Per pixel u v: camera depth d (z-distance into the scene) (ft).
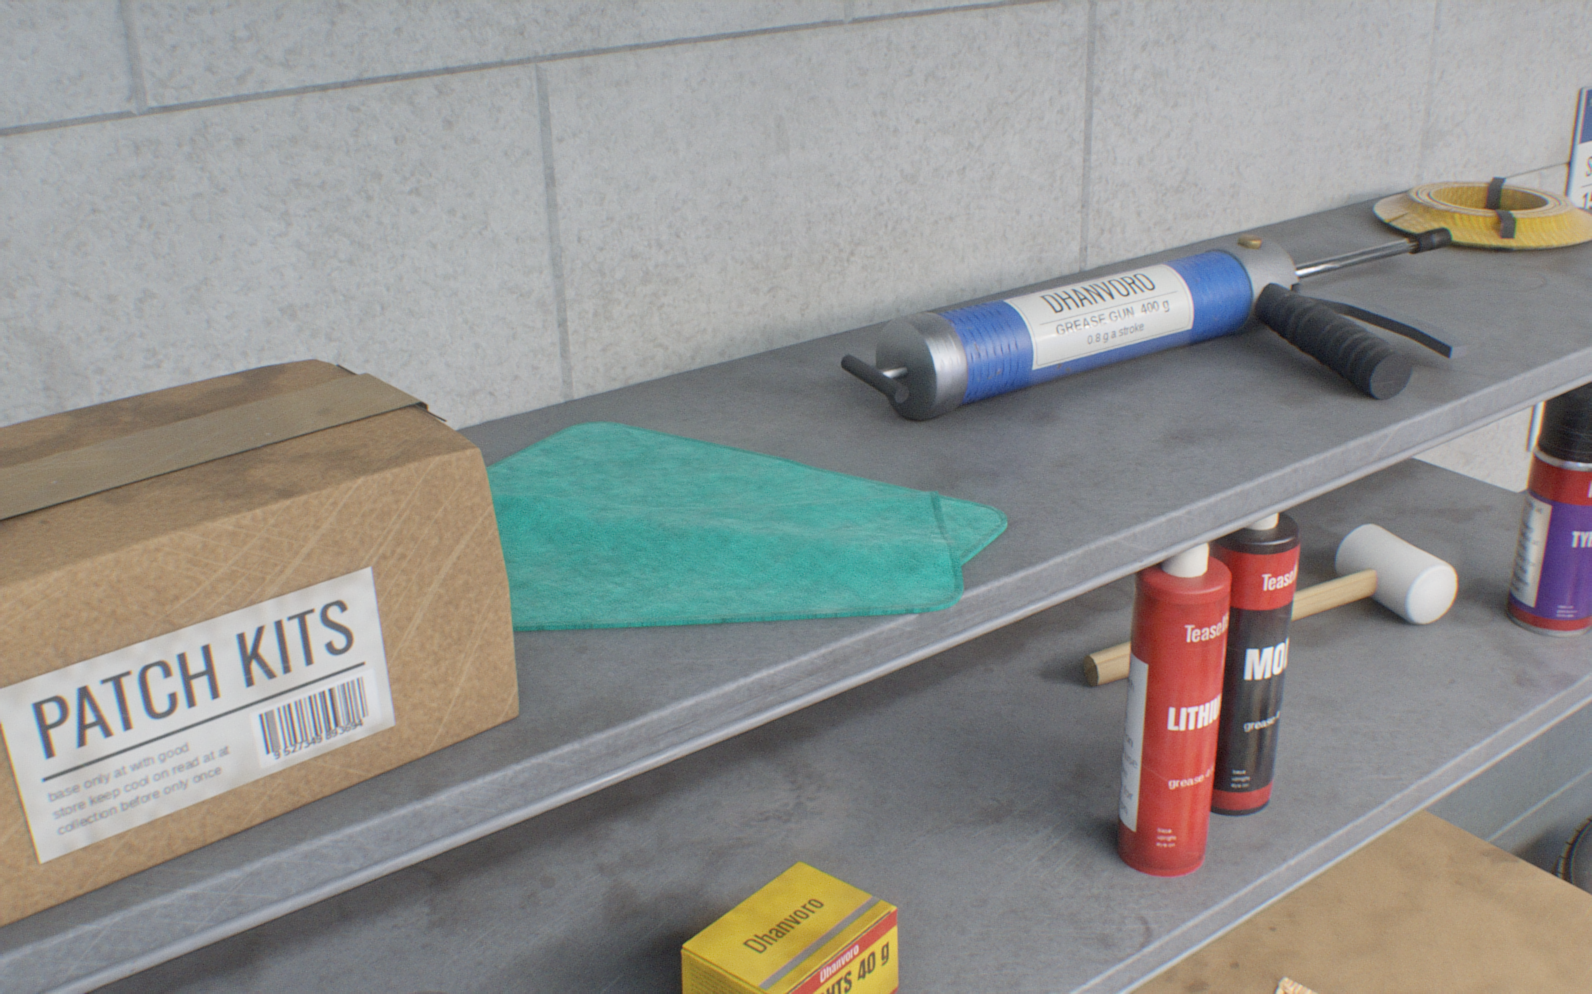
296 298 2.807
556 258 3.105
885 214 3.557
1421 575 4.038
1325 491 2.854
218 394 2.095
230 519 1.728
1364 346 3.072
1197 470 2.775
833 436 2.962
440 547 1.914
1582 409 3.812
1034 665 3.987
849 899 2.840
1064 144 3.826
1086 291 3.152
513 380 3.120
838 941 2.734
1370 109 4.523
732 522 2.534
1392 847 5.371
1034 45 3.670
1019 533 2.556
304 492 1.784
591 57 3.022
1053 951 2.991
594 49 3.008
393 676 1.920
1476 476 5.536
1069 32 3.724
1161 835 3.150
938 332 2.943
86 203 2.543
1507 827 6.647
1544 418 3.919
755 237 3.364
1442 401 3.060
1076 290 3.149
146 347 2.673
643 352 3.283
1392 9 4.447
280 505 1.762
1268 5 4.122
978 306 3.058
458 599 1.951
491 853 3.315
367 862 1.879
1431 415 3.017
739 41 3.203
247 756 1.816
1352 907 5.086
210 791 1.797
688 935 3.061
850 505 2.592
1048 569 2.466
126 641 1.684
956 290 3.759
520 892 3.193
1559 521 3.928
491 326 3.055
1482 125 4.899
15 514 1.731
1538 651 3.975
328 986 2.937
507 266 3.037
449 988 2.930
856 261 3.549
